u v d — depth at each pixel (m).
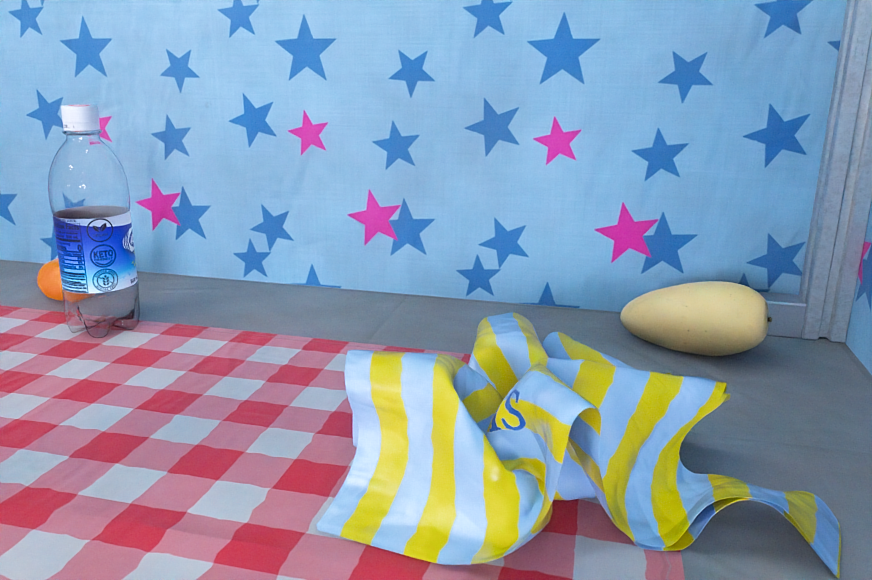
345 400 0.601
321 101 0.844
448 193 0.837
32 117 0.945
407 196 0.850
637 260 0.805
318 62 0.833
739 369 0.672
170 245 0.947
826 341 0.742
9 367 0.660
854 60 0.669
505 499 0.411
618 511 0.433
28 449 0.521
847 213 0.713
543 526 0.397
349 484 0.459
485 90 0.796
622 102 0.765
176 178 0.918
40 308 0.820
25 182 0.975
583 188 0.798
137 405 0.590
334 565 0.403
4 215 0.998
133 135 0.916
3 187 0.986
